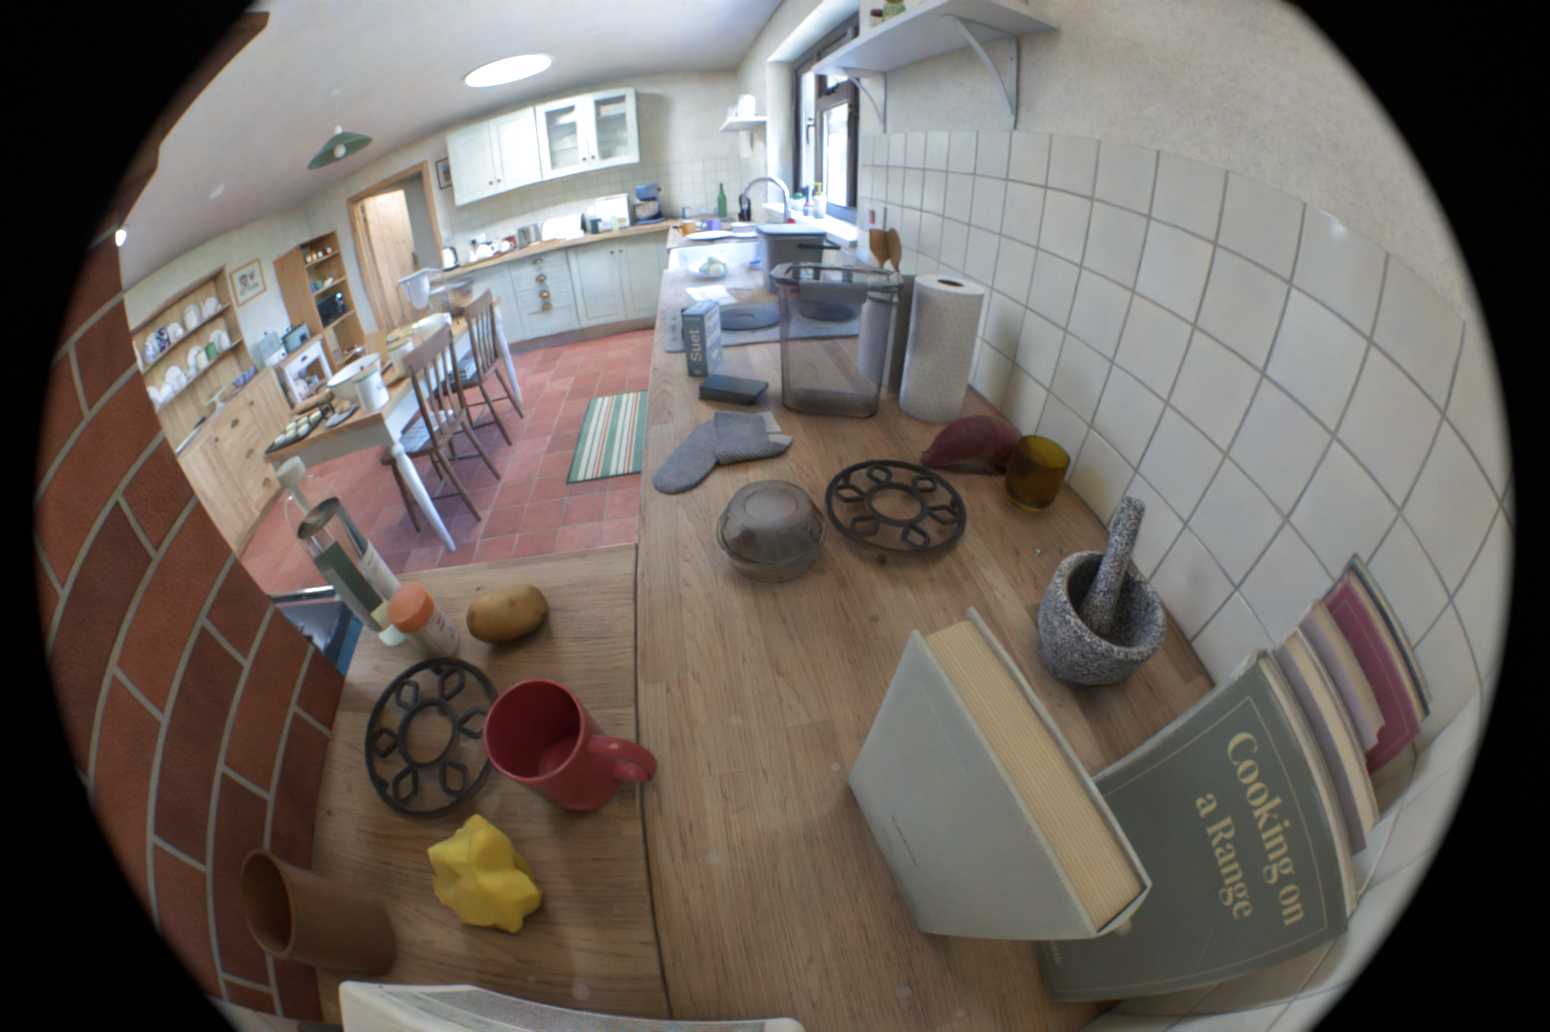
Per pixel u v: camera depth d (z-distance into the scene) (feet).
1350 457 0.545
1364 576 0.458
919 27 1.379
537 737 1.098
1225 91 0.432
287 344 7.237
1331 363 0.549
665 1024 0.566
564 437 7.959
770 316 3.547
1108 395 1.631
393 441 4.417
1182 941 0.331
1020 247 1.928
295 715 0.897
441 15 1.882
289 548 5.858
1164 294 1.174
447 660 1.271
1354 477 0.537
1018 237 1.914
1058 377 1.937
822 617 1.512
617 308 11.256
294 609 1.641
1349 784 0.205
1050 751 0.461
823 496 1.959
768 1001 0.669
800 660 1.394
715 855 0.963
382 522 6.361
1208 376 1.083
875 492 1.885
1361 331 0.392
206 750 0.430
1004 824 0.440
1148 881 0.298
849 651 1.413
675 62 7.242
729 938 0.798
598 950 0.742
